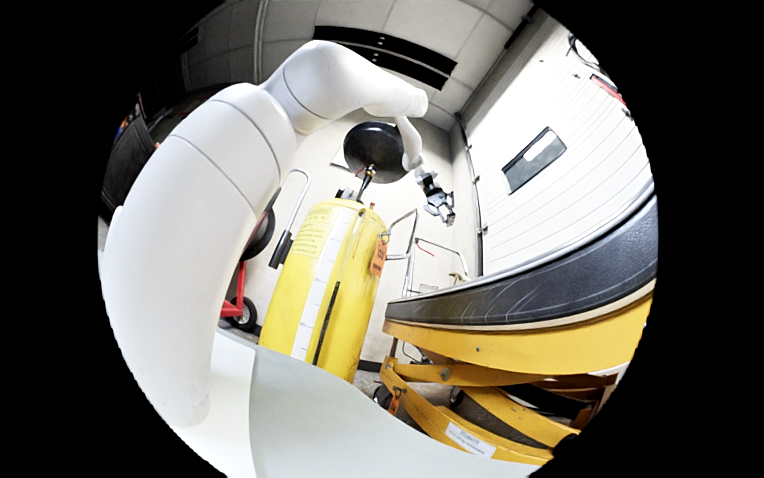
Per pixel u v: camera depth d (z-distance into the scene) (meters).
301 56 0.073
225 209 0.057
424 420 0.230
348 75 0.102
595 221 0.327
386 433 0.091
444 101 2.229
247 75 1.875
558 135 0.535
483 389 0.209
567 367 0.058
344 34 1.340
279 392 0.114
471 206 1.556
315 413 0.102
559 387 0.167
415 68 1.767
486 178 1.336
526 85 0.748
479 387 0.222
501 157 1.155
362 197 0.713
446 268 1.555
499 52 1.026
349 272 0.440
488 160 1.349
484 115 1.508
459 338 0.258
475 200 1.416
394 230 1.545
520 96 0.865
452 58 1.477
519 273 0.175
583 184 0.400
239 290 0.876
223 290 0.065
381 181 0.949
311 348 0.335
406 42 1.387
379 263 0.491
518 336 0.147
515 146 0.984
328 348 0.352
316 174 1.541
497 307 0.191
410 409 0.297
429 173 0.577
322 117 0.131
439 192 0.608
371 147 0.741
